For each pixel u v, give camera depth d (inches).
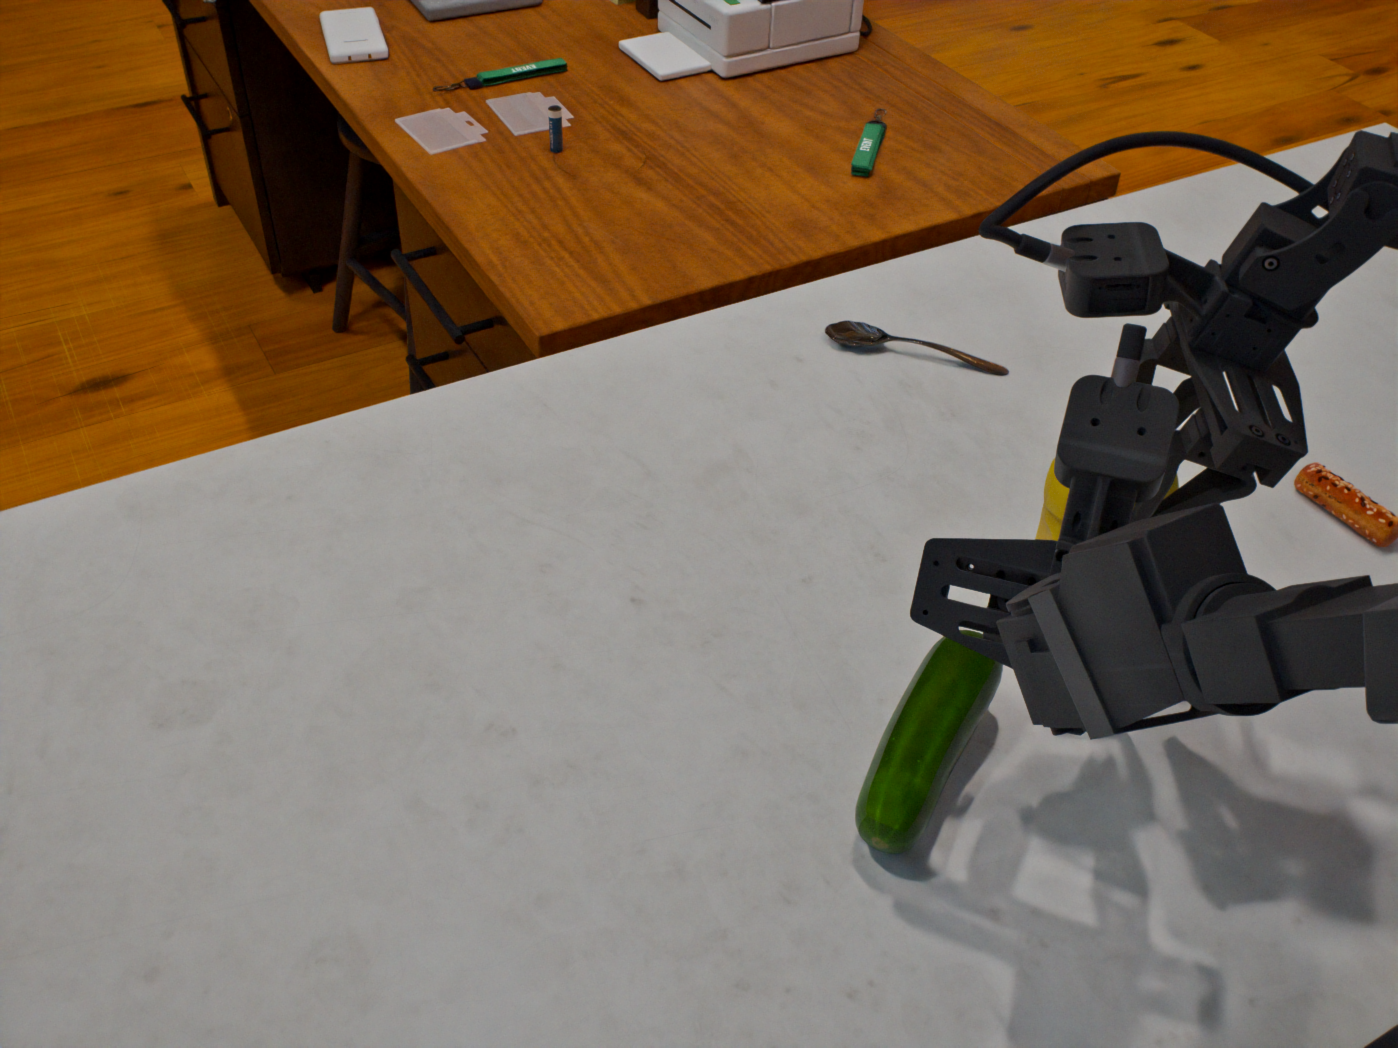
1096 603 17.81
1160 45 141.60
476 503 35.95
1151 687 17.26
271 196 94.01
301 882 27.06
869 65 63.98
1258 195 50.50
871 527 35.67
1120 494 22.70
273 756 29.42
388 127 57.60
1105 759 30.01
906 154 57.03
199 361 93.58
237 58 87.02
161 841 27.68
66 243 105.05
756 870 27.59
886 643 32.51
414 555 34.36
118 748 29.45
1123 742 30.39
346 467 36.92
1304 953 26.46
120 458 85.40
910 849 28.08
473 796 28.78
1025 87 132.32
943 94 61.74
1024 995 25.64
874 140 56.96
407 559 34.24
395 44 64.32
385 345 95.65
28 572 33.49
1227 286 25.32
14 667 31.12
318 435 37.95
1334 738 30.64
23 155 115.96
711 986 25.61
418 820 28.28
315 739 29.81
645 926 26.54
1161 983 25.90
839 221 52.51
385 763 29.37
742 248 50.74
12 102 123.79
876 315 43.43
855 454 37.98
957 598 33.74
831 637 32.61
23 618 32.30
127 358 93.62
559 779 29.19
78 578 33.39
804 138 57.89
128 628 32.16
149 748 29.48
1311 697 31.57
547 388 39.93
